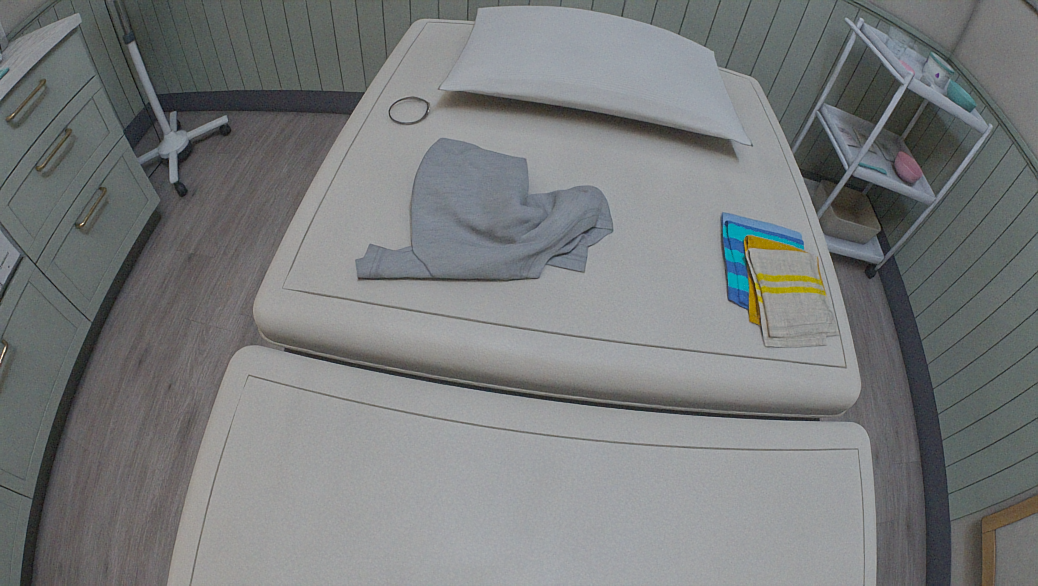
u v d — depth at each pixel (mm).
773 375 431
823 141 1473
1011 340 740
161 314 1167
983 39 790
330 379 400
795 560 316
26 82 590
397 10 1339
